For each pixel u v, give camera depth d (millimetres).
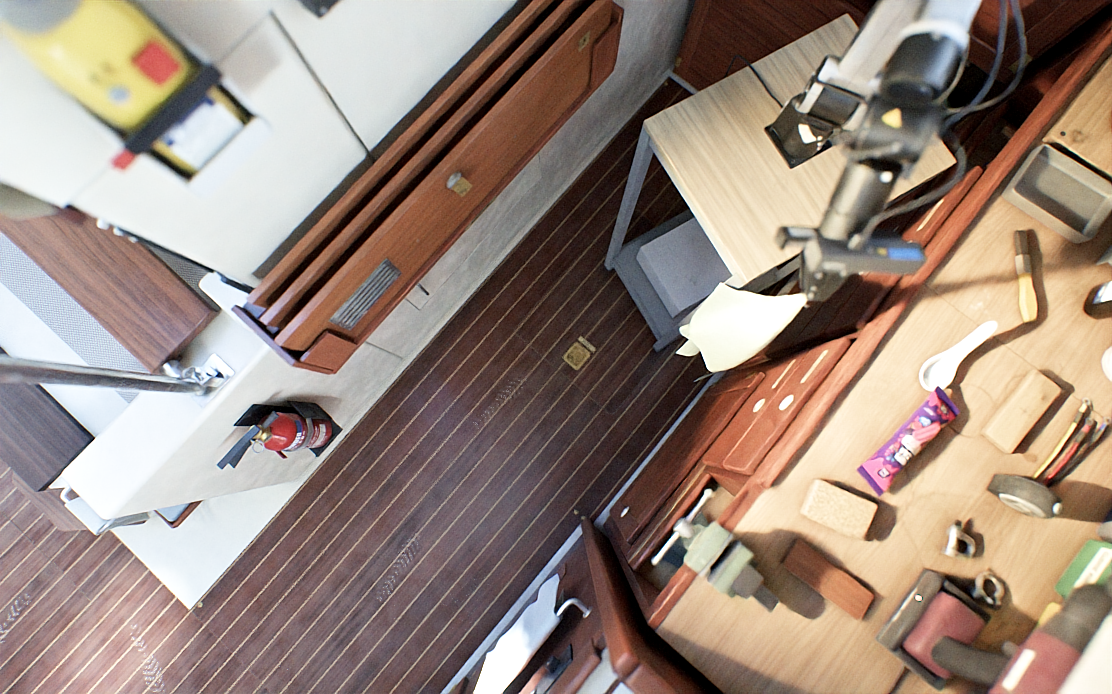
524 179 1545
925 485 852
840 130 847
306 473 1721
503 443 1733
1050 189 929
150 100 459
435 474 1719
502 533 1688
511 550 1679
